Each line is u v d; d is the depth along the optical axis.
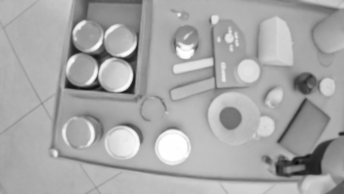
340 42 0.564
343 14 0.517
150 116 0.666
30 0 1.701
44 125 1.535
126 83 0.589
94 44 0.611
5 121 1.554
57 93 0.671
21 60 1.624
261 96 0.657
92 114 0.677
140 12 0.714
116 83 0.591
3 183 1.474
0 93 1.591
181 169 0.636
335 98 0.638
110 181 1.448
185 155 0.557
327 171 0.289
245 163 0.627
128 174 1.450
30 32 1.656
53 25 1.653
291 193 1.354
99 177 1.456
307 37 0.677
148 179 1.438
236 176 0.622
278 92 0.628
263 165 0.622
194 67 0.654
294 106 0.645
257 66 0.636
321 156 0.315
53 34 1.641
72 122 0.586
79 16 0.665
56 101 0.668
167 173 0.634
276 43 0.611
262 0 0.705
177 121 0.660
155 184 1.430
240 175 0.622
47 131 1.526
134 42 0.606
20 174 1.482
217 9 0.708
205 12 0.709
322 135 0.622
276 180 0.606
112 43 0.609
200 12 0.710
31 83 1.590
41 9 1.682
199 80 0.676
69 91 0.587
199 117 0.658
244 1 0.708
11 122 1.550
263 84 0.662
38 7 1.686
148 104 0.673
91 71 0.600
